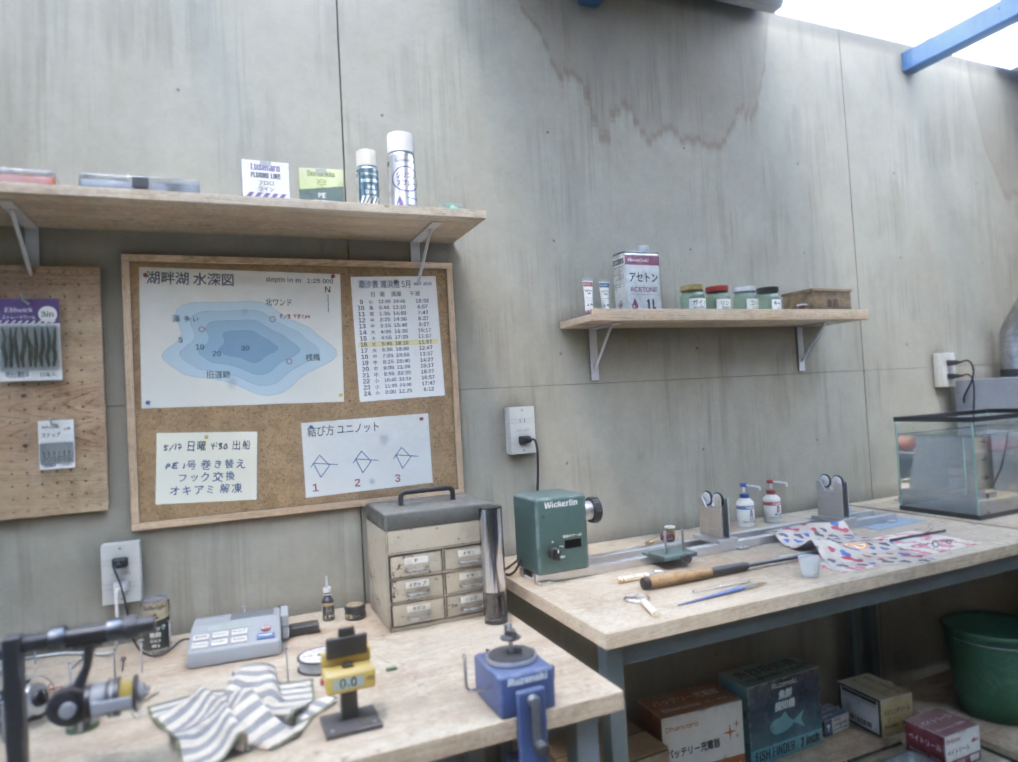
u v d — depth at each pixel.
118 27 1.436
